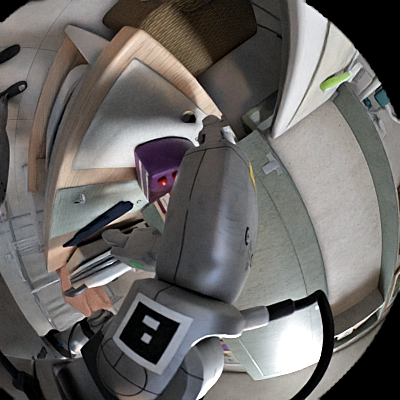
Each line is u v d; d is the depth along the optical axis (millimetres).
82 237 388
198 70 384
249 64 370
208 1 94
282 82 124
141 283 54
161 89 109
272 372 287
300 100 148
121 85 86
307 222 270
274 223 319
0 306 94
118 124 125
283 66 91
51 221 217
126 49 59
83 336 208
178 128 186
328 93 147
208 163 64
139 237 101
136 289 53
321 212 353
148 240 94
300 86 100
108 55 66
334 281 307
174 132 191
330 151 289
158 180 179
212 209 52
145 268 102
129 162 202
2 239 954
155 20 160
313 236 262
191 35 226
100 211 316
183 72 100
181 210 61
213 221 51
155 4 123
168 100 127
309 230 268
